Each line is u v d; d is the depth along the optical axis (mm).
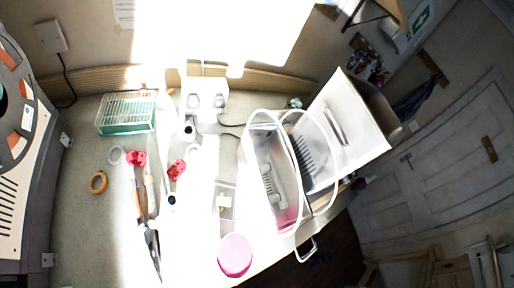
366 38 630
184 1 310
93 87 327
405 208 1063
